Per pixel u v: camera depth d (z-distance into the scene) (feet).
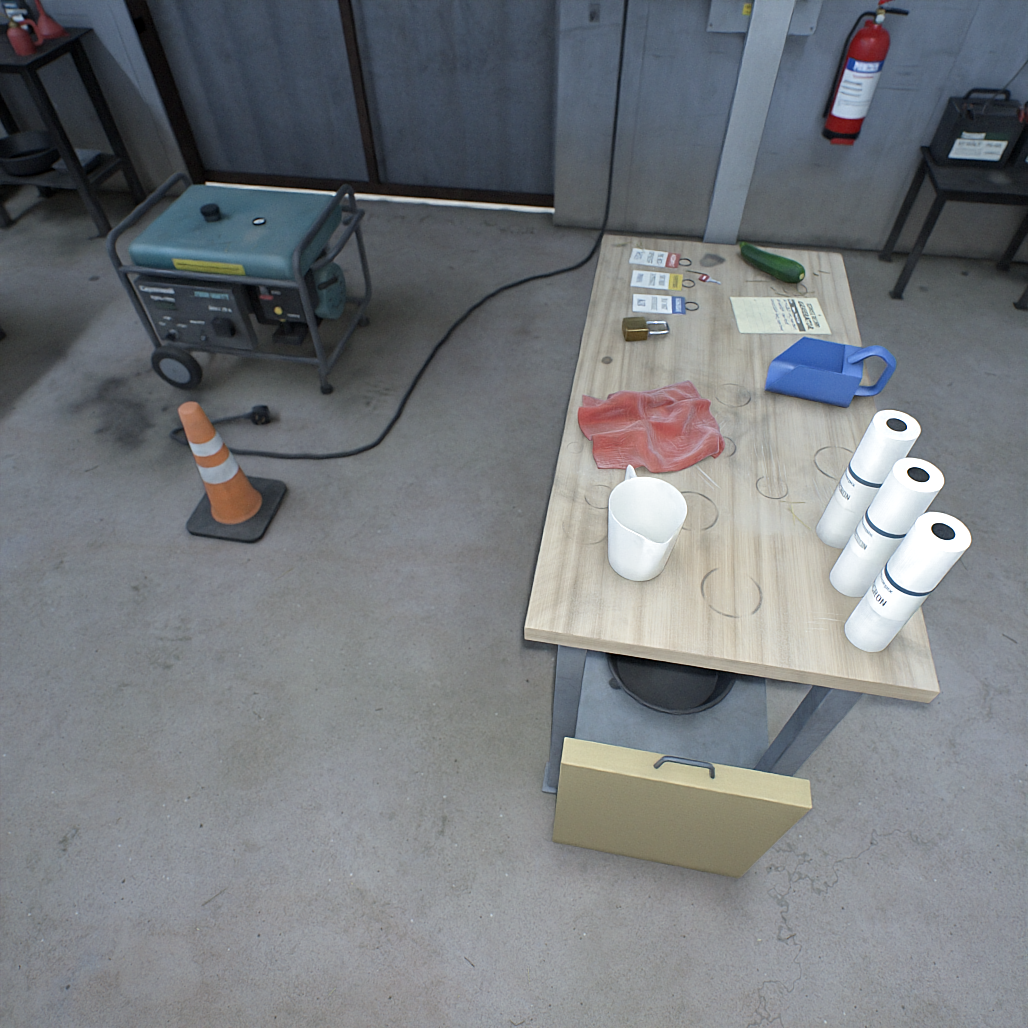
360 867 5.328
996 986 4.777
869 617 3.185
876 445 3.193
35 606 6.918
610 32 9.379
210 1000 4.798
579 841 5.263
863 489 3.381
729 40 9.198
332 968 4.908
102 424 8.646
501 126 11.118
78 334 9.887
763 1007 4.722
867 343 9.455
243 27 10.711
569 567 3.679
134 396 8.985
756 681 5.495
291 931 5.059
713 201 5.559
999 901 5.109
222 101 11.641
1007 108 8.836
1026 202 8.877
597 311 5.191
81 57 10.645
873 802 5.576
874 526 3.167
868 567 3.338
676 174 10.622
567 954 4.939
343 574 7.109
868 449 3.243
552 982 4.833
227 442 8.400
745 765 5.069
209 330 8.379
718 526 3.843
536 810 5.578
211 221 8.076
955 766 5.750
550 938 5.004
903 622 3.128
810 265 5.555
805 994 4.766
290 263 7.590
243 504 7.413
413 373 9.196
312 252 8.003
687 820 4.446
